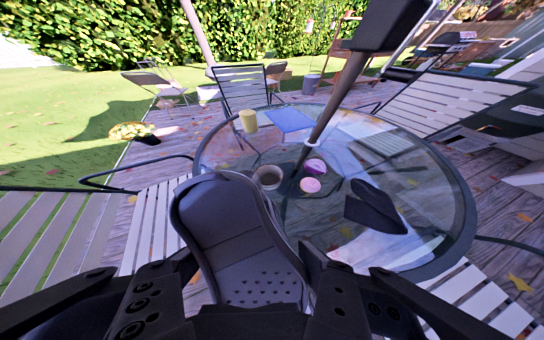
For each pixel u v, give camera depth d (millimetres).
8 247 317
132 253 470
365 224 287
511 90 588
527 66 1066
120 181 1101
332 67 4729
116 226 839
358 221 292
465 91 689
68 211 432
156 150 1397
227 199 72
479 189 1003
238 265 66
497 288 389
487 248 732
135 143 1494
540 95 864
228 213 70
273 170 361
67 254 378
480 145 1197
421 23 154
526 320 348
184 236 65
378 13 169
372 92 2703
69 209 437
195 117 1957
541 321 546
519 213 871
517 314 355
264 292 65
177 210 69
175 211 69
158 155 1338
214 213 70
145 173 1163
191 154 1338
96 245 435
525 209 890
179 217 69
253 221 70
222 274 65
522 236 773
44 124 1782
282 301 65
